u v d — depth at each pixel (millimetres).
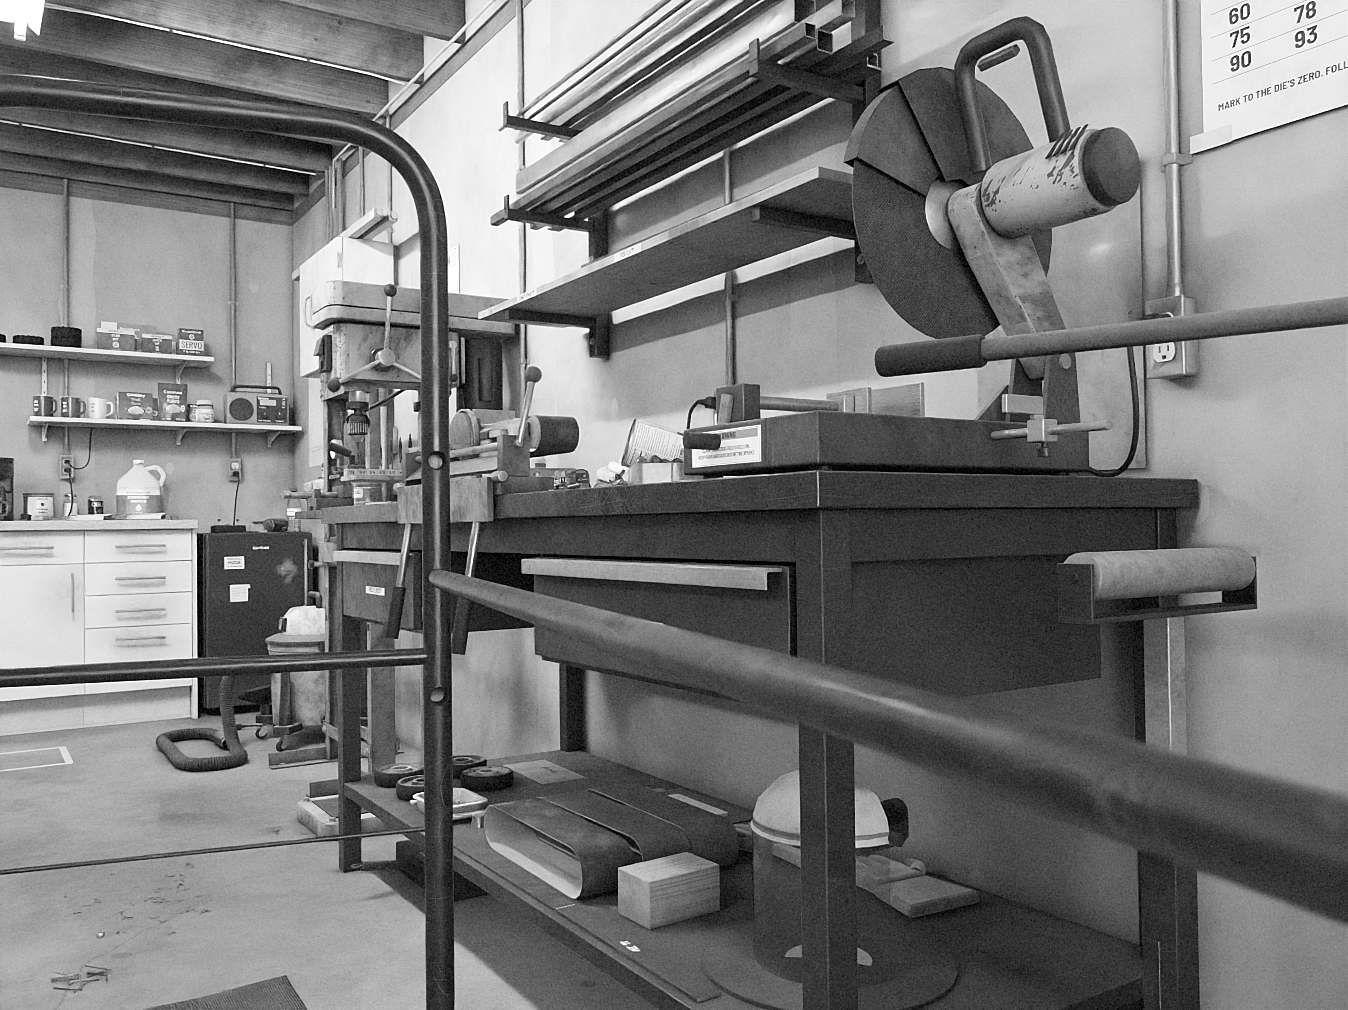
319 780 3675
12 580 4550
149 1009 1915
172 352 5341
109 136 4628
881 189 1440
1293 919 1424
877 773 2073
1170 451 1569
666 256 2253
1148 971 1166
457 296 3236
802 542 1214
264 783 3642
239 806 3341
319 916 2379
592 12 3008
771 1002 1406
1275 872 165
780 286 2317
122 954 2179
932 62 1954
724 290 2454
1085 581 1082
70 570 4667
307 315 4566
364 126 1104
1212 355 1516
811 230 1975
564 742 3033
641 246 2209
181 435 5337
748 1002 1419
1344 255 1371
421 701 3254
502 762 2897
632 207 2829
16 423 5054
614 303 2720
